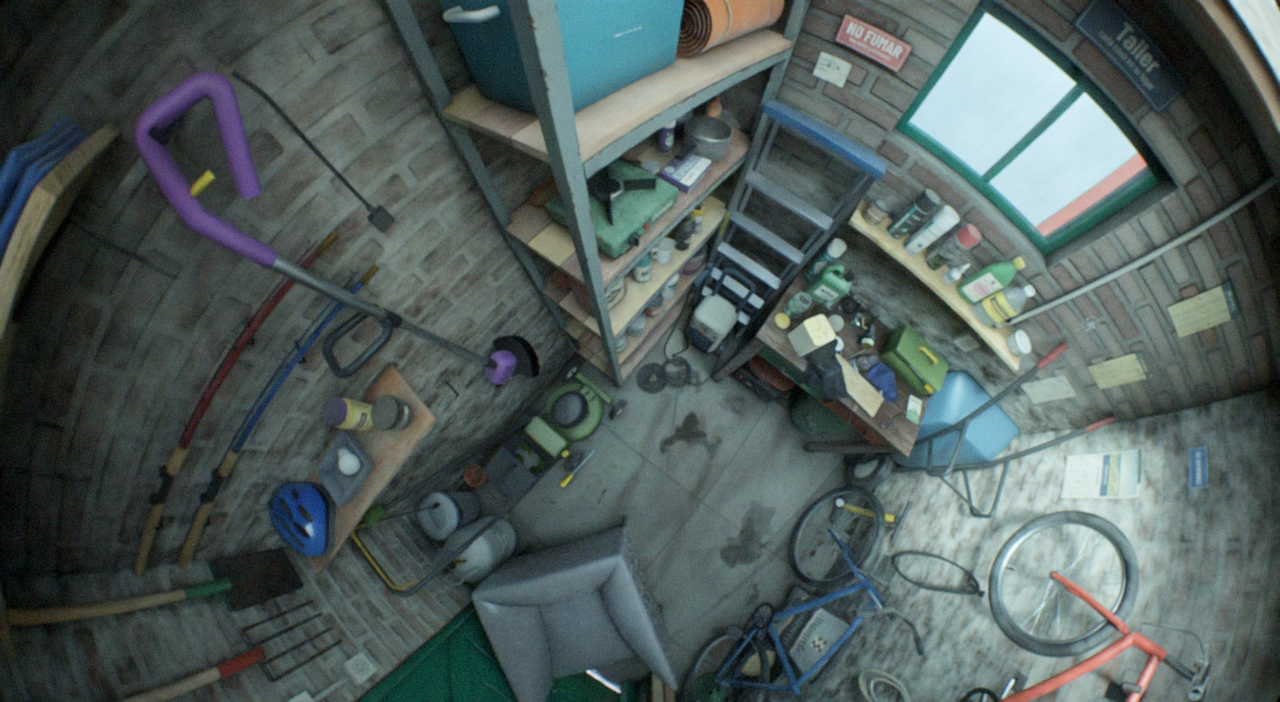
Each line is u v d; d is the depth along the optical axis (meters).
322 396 0.594
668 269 1.187
